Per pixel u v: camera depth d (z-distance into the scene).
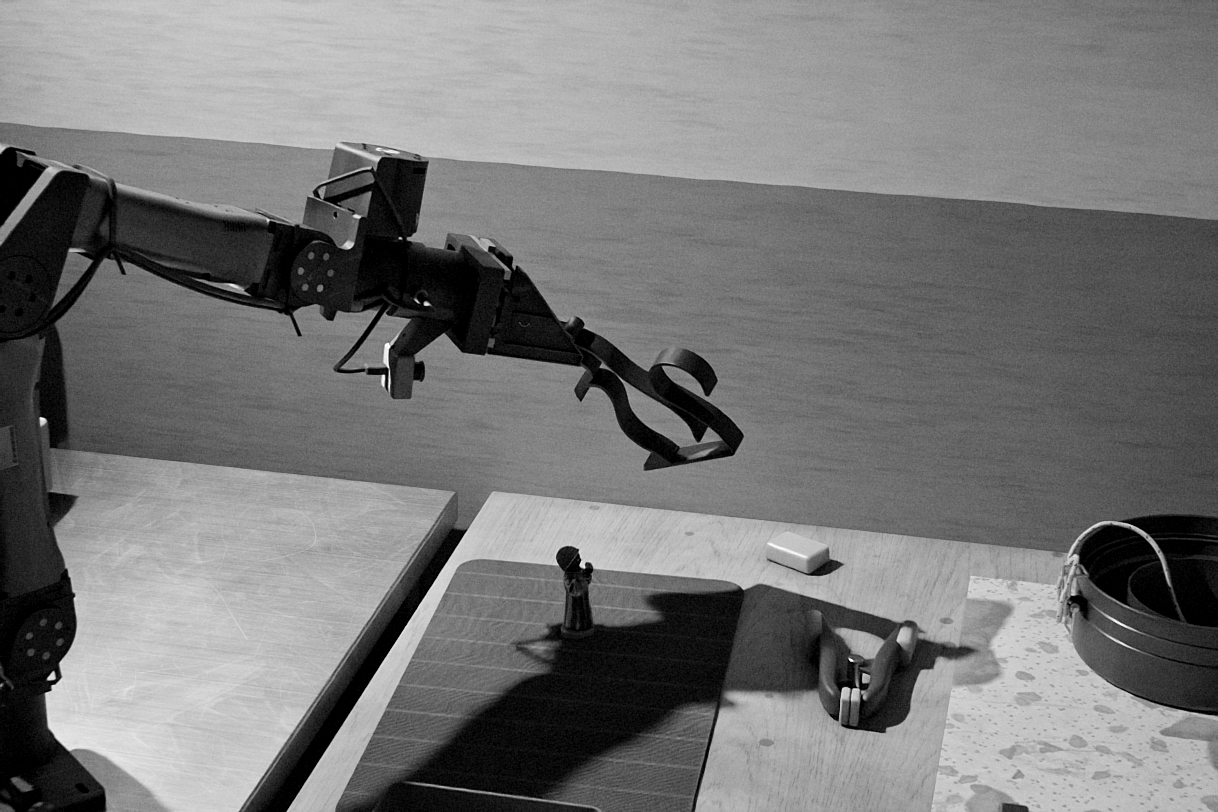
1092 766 1.739
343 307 1.759
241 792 1.688
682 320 2.078
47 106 2.135
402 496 2.167
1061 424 2.037
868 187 1.995
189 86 2.097
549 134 2.039
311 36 2.053
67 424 2.257
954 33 1.930
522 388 2.137
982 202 1.978
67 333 2.220
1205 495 2.033
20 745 1.684
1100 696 1.837
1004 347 2.022
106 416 2.245
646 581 2.006
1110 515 2.059
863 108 1.970
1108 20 1.898
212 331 2.185
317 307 2.152
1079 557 1.895
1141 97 1.916
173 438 2.238
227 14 2.063
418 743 1.750
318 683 1.838
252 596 1.974
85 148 2.142
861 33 1.946
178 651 1.883
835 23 1.948
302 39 2.056
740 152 2.008
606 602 1.968
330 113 2.077
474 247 1.848
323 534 2.088
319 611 1.951
